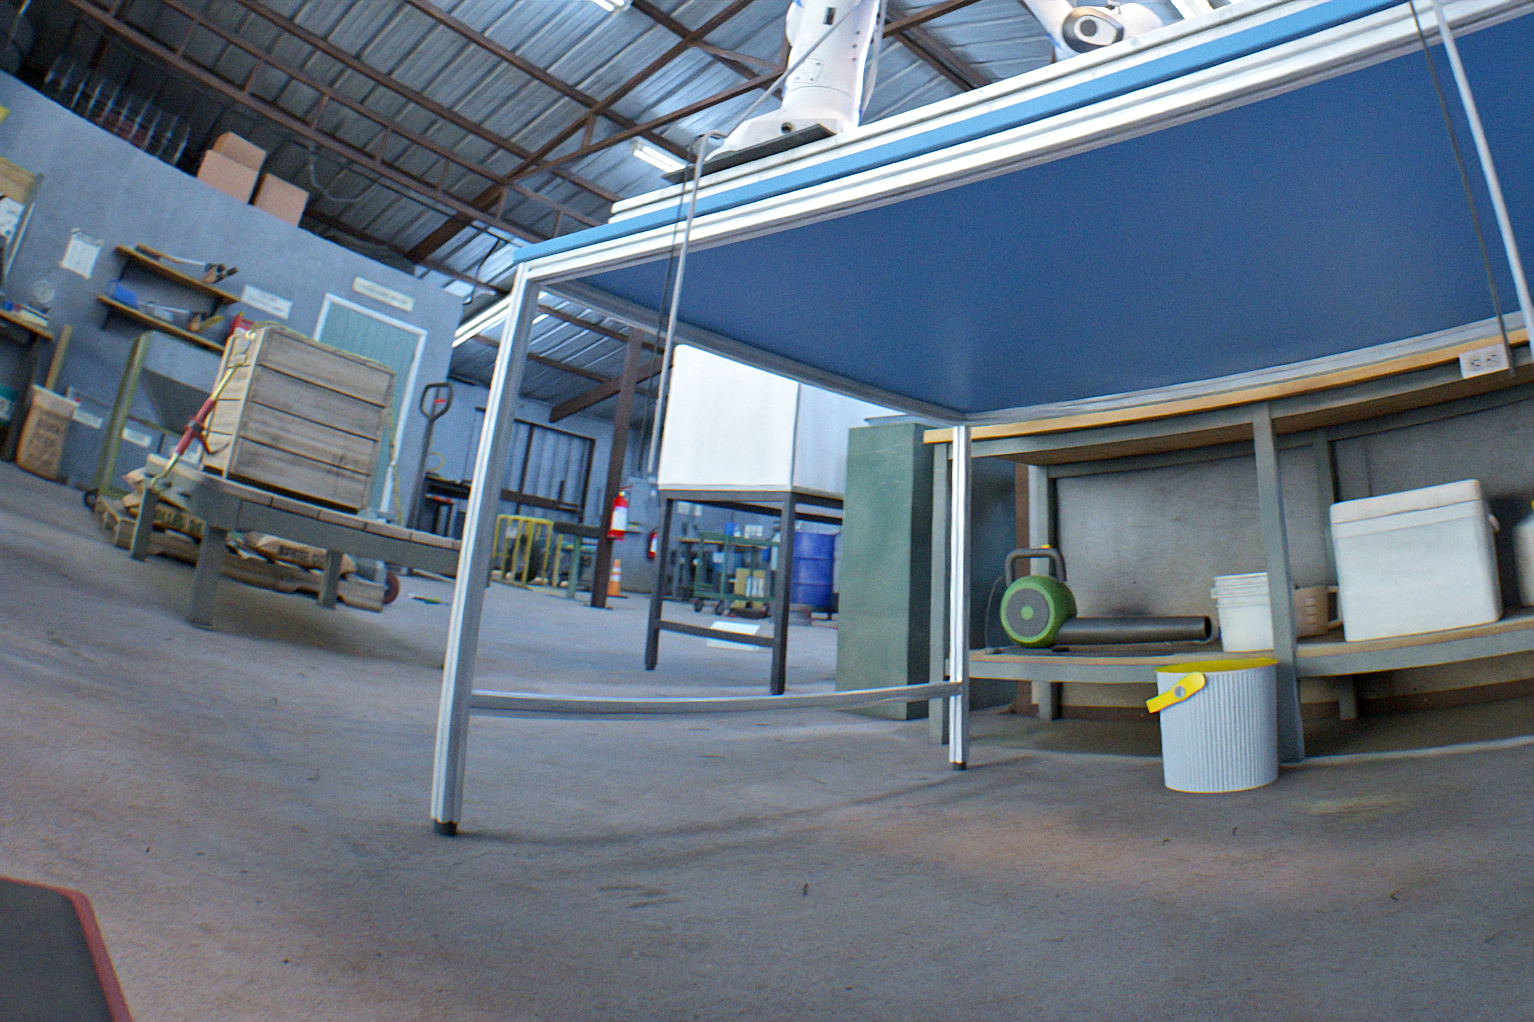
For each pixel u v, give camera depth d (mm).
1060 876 905
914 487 2738
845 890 832
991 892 846
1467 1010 398
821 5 1292
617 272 1298
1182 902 777
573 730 1585
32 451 3041
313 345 2559
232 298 4867
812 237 1145
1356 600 1716
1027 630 2088
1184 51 819
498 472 1092
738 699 1256
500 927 545
